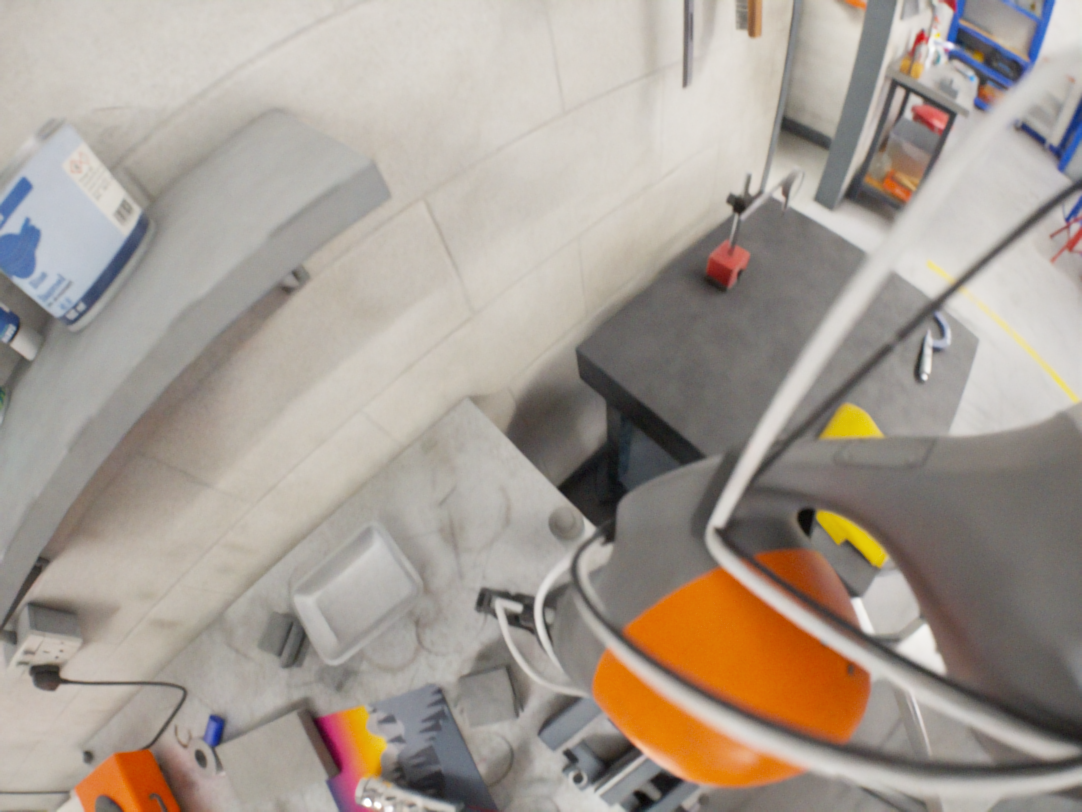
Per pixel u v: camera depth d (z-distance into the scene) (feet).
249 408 1.332
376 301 1.461
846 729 0.347
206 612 1.760
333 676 1.639
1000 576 0.202
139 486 1.124
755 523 0.562
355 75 0.889
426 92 1.056
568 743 1.232
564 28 1.156
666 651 0.473
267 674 1.666
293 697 1.598
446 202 1.386
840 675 0.374
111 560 1.147
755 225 2.481
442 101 1.109
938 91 3.397
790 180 1.822
